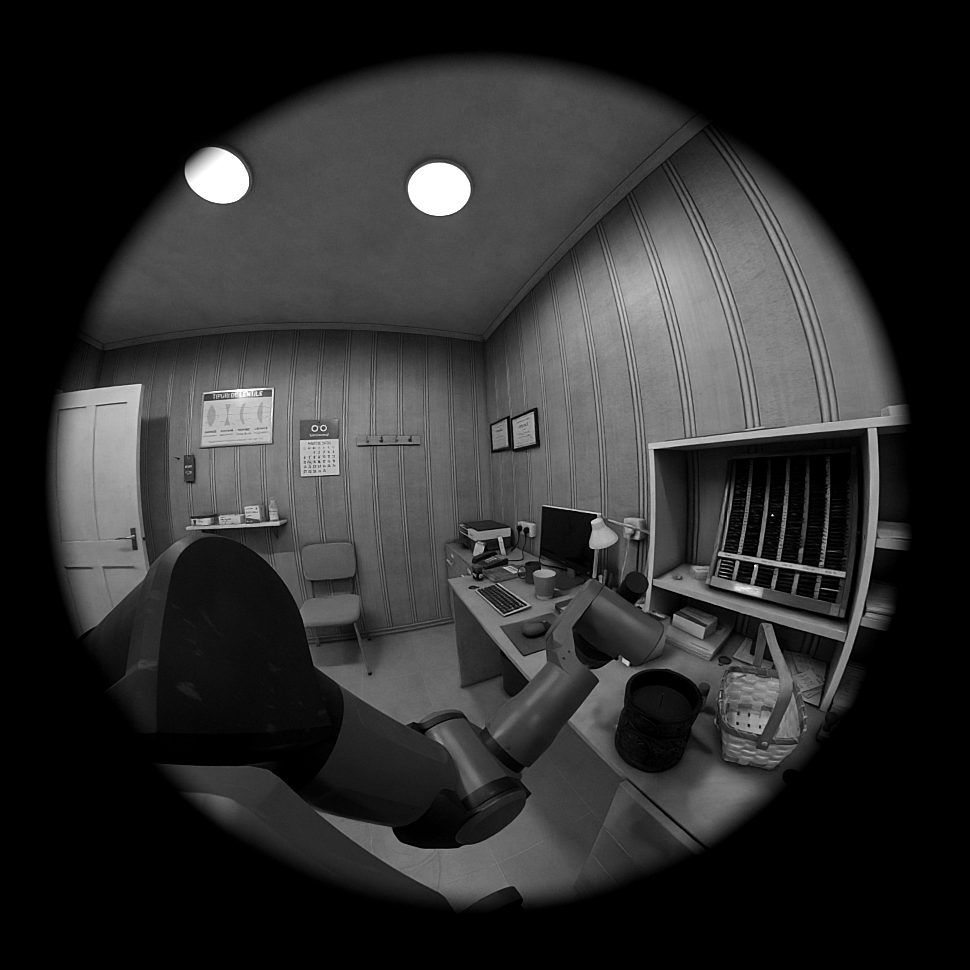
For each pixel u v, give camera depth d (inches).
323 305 60.64
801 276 13.53
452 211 36.08
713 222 19.90
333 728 4.35
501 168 28.30
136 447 39.31
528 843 18.79
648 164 23.43
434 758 6.36
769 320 18.22
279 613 4.71
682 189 21.46
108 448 34.96
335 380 72.49
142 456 48.02
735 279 20.30
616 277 37.08
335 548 70.52
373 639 74.15
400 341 79.95
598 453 47.04
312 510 70.39
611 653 11.32
